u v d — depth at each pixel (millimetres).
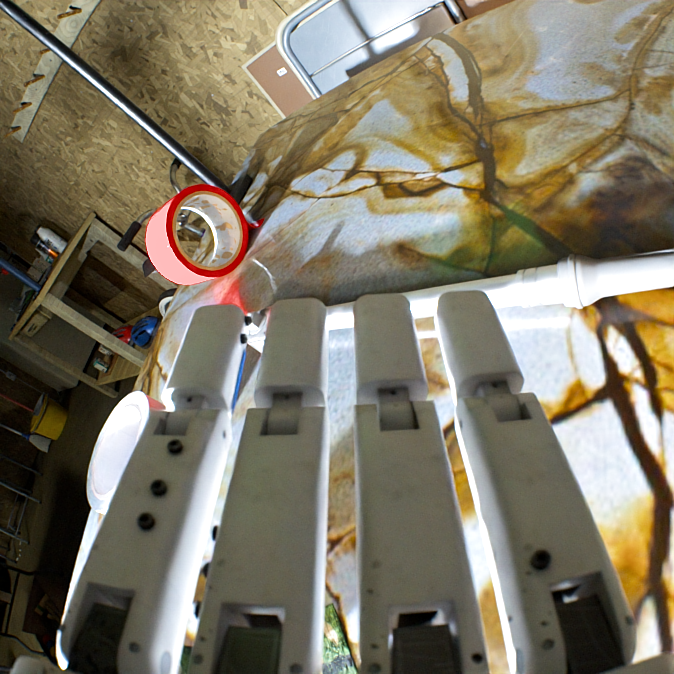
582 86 249
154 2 905
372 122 430
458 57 399
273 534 53
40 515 2716
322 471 65
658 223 167
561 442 155
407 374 79
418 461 62
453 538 50
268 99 1135
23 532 2867
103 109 1280
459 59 395
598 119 224
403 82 446
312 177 444
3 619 2411
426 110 371
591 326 170
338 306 263
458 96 349
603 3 287
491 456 62
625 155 198
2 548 2979
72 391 3587
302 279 343
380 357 83
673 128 180
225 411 81
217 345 90
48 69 1082
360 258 308
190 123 1316
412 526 52
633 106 208
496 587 52
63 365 2378
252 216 492
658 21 225
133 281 2323
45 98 1230
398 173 338
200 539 61
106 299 2591
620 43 244
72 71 1125
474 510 164
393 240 294
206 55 1071
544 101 268
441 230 268
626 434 138
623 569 113
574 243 197
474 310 92
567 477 55
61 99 1237
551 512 51
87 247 1976
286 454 65
